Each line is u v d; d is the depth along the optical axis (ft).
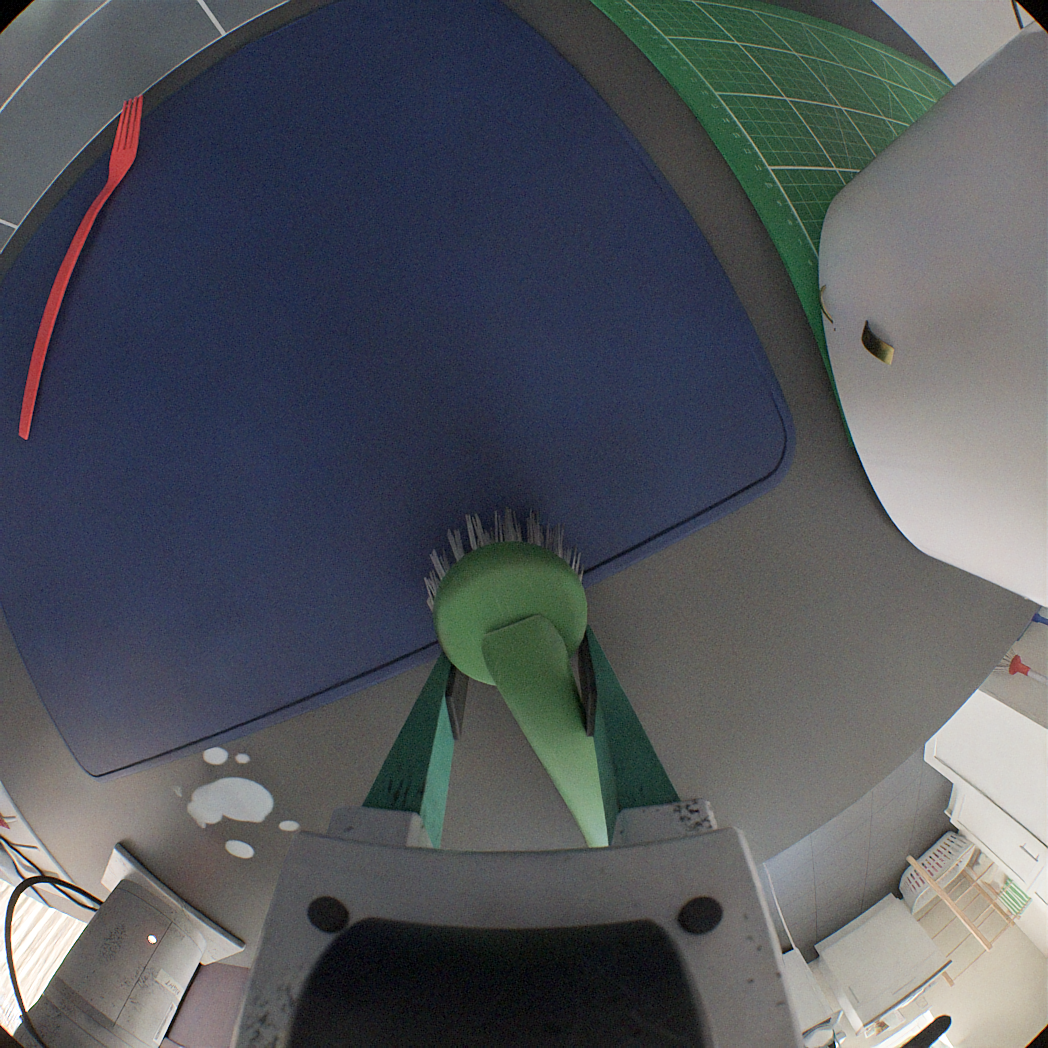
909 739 0.609
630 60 0.423
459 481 0.502
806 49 0.394
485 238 0.463
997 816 2.489
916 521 0.456
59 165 0.331
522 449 0.500
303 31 0.369
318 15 0.361
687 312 0.484
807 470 0.524
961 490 0.328
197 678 0.523
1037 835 1.586
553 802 0.575
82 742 0.536
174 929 0.535
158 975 0.373
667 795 0.272
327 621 0.518
